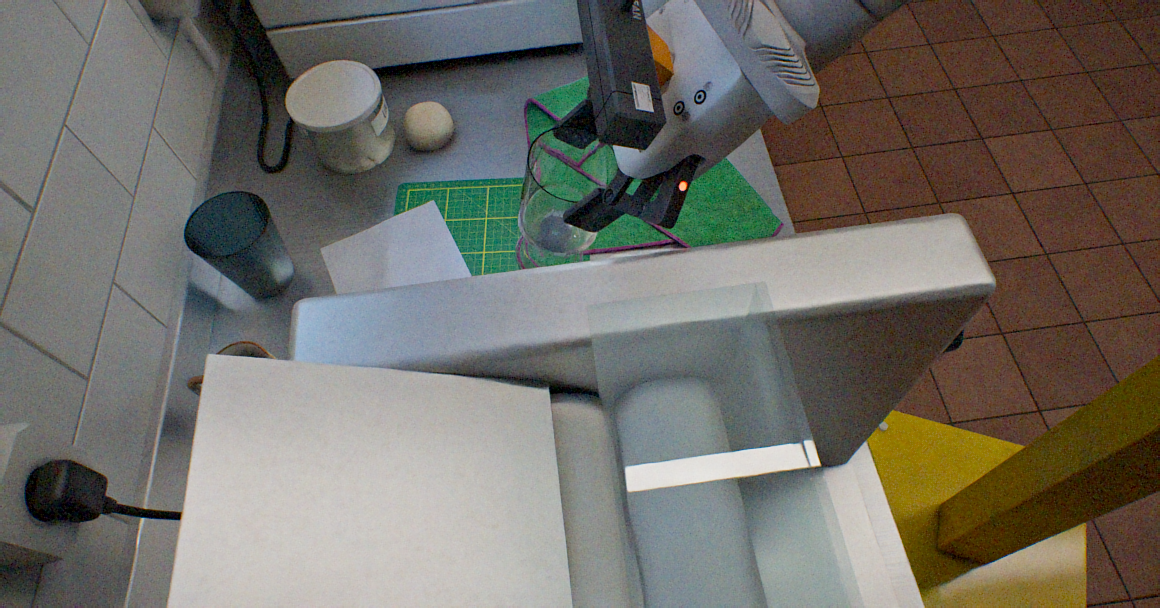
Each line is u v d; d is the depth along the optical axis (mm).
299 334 374
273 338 790
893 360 434
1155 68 2147
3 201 538
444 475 341
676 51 414
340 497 315
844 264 381
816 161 2022
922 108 2106
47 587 531
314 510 308
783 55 341
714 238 821
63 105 620
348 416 336
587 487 378
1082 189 1931
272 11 879
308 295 817
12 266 538
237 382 322
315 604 290
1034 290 1780
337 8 887
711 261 385
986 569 1444
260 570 287
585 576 353
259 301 816
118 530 617
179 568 276
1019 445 1570
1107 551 1466
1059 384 1652
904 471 1552
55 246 588
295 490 309
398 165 911
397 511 323
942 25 2283
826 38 365
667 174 433
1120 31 2232
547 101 926
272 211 882
